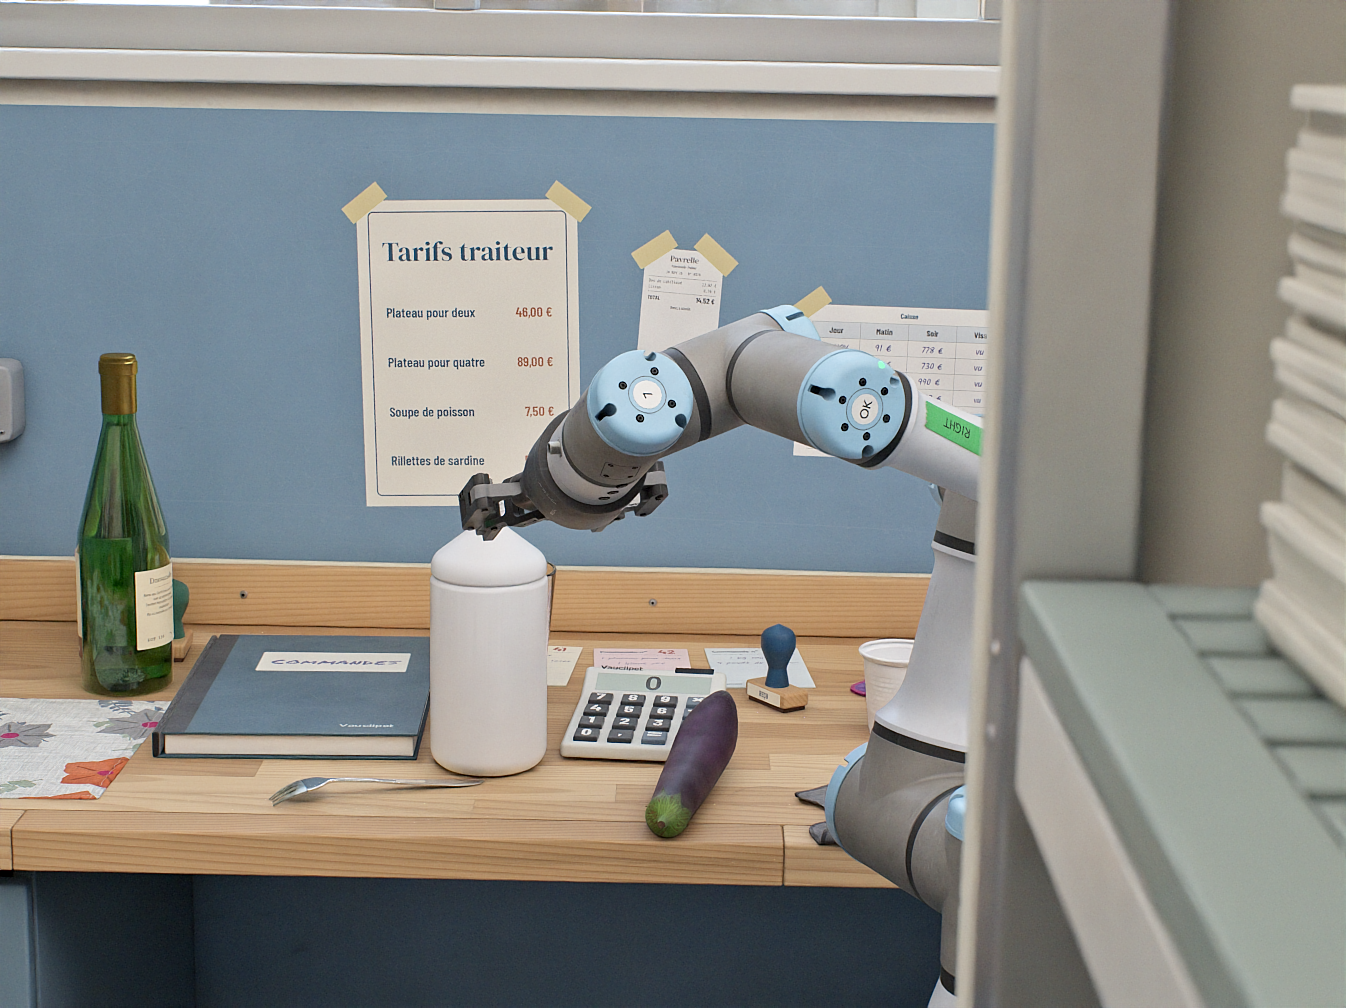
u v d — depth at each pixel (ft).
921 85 7.268
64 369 7.556
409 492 7.628
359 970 7.975
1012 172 1.758
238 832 5.804
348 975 7.980
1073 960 1.798
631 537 7.656
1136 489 1.722
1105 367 1.703
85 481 7.631
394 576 7.629
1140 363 1.702
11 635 7.505
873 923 7.927
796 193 7.422
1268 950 1.057
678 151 7.397
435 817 5.934
